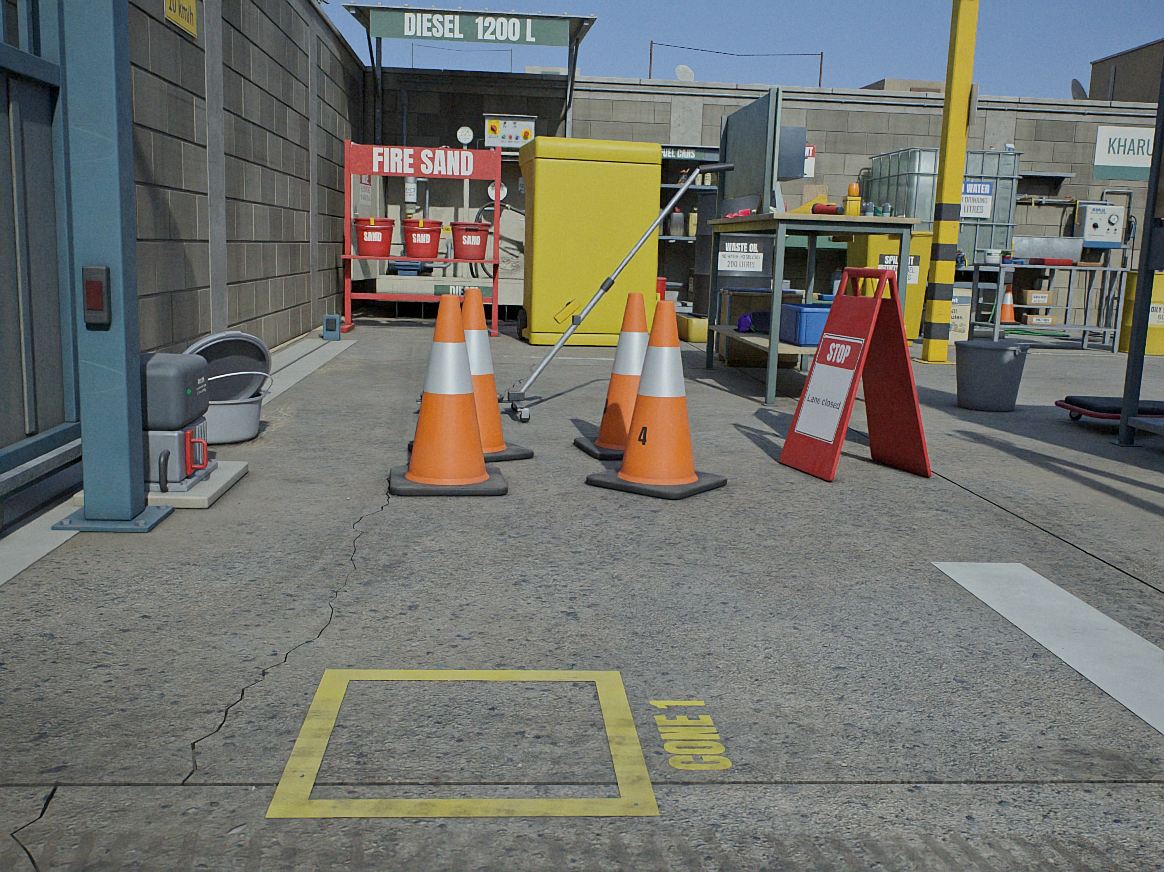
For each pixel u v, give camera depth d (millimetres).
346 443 3529
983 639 1912
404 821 1245
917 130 10785
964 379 4863
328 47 8217
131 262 2406
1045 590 2207
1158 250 3855
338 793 1302
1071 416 4646
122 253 2348
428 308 9991
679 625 1928
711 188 10162
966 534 2641
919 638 1905
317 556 2267
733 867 1175
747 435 3961
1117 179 11011
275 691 1587
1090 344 9121
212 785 1318
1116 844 1250
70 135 2295
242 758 1381
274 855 1167
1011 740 1512
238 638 1791
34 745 1396
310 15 7417
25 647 1720
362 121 10308
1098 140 10929
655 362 2980
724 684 1672
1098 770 1431
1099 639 1929
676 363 2987
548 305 7166
